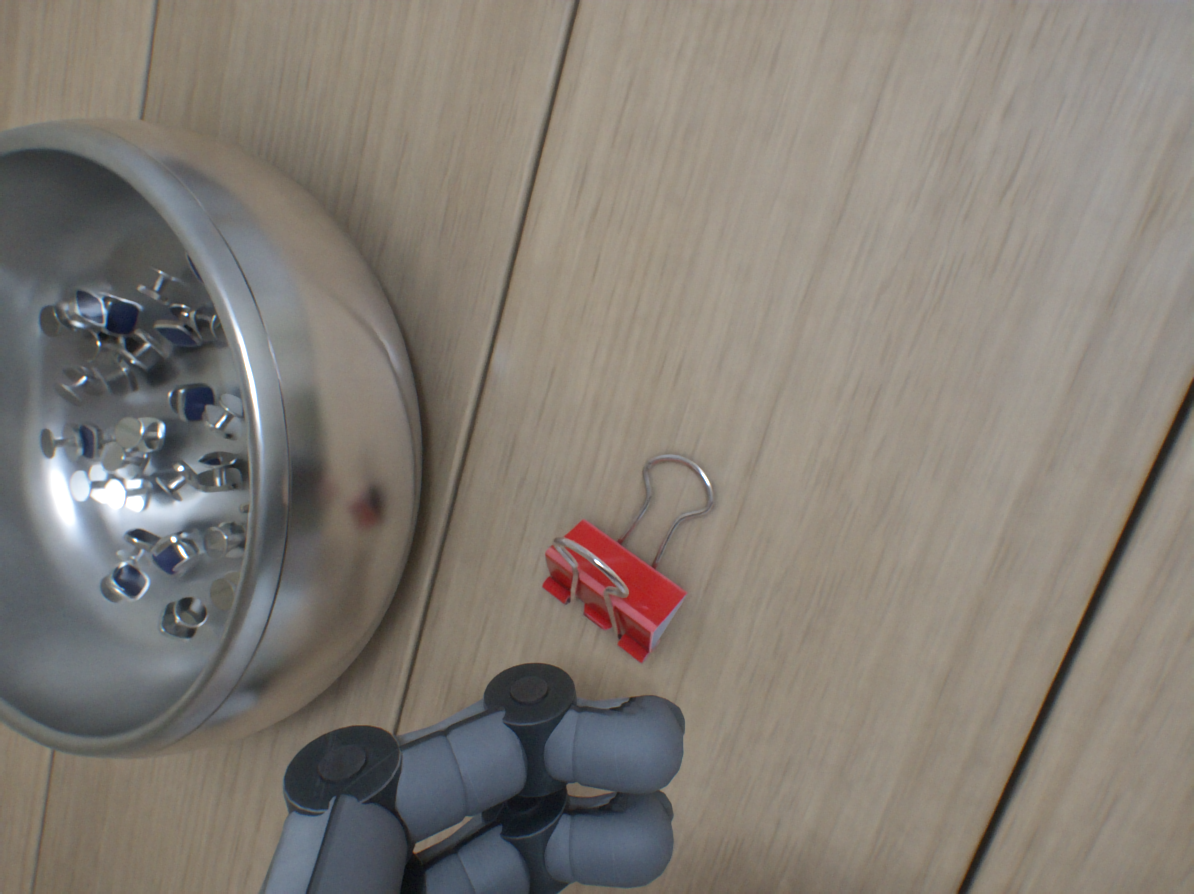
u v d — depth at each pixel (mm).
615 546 189
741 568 182
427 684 225
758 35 170
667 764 114
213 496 241
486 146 201
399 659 229
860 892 178
